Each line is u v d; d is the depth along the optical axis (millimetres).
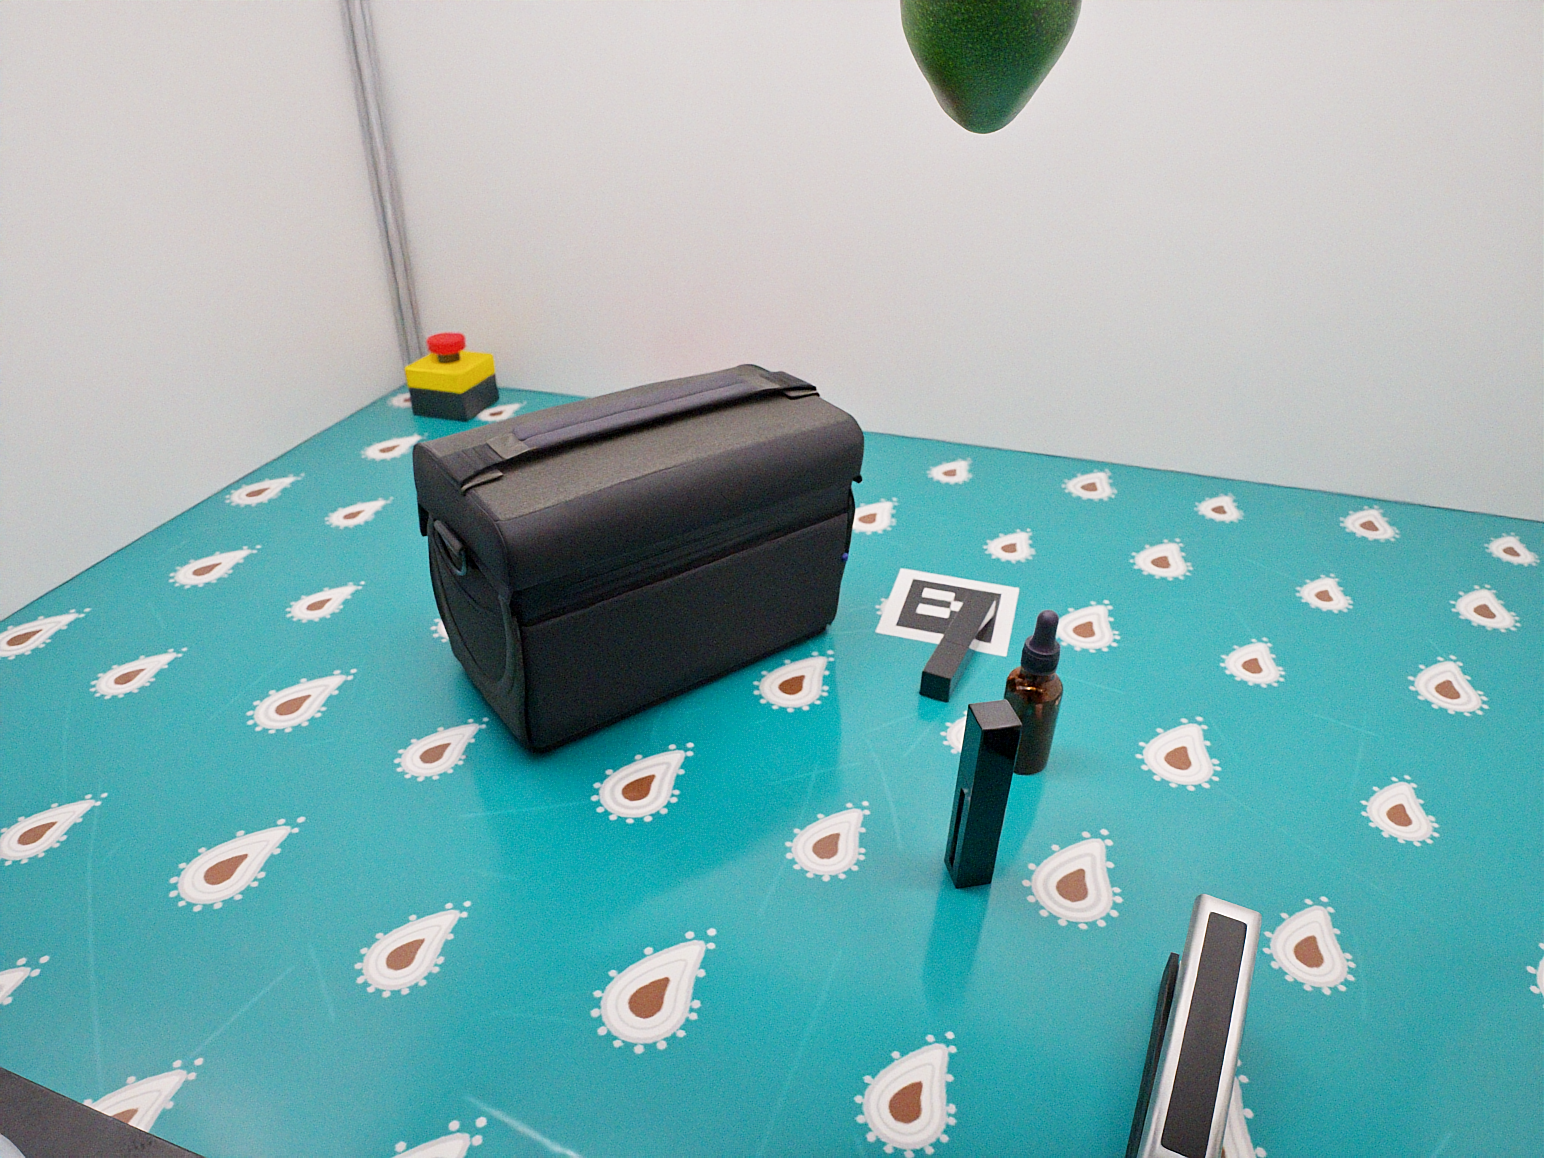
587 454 538
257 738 586
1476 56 694
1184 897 489
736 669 648
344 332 1001
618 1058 413
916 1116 392
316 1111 389
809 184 891
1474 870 502
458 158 978
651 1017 430
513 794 549
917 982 447
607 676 567
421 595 727
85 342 722
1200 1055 354
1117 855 513
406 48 934
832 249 916
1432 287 782
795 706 619
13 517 689
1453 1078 401
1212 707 620
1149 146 793
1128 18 751
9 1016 420
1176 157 791
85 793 543
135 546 787
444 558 572
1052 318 888
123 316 750
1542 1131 380
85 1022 419
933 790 555
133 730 590
